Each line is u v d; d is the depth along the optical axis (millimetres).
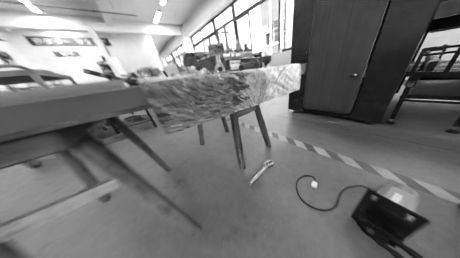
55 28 4553
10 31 4708
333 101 1148
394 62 814
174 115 231
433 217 441
